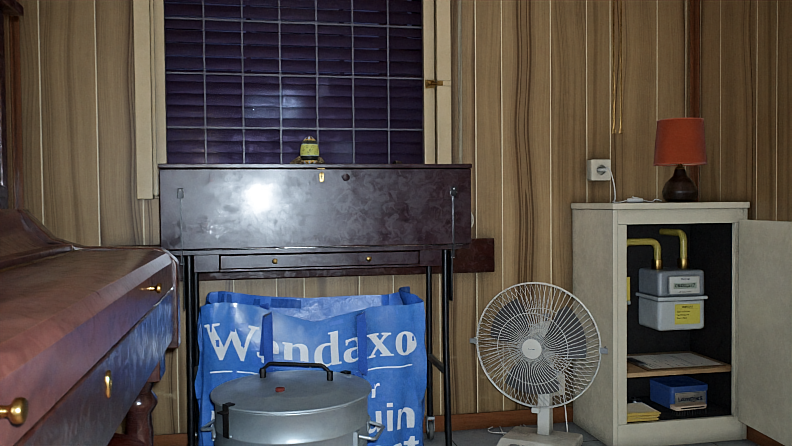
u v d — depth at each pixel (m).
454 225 2.358
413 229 2.340
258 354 1.979
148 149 2.505
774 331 2.377
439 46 2.698
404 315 2.077
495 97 2.758
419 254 2.372
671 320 2.657
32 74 2.438
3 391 0.501
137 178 2.501
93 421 0.767
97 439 0.784
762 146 2.533
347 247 2.315
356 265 2.348
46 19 2.442
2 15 1.469
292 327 2.014
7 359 0.526
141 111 2.498
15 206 2.405
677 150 2.636
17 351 0.550
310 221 2.275
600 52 2.837
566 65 2.811
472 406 2.772
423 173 2.342
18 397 0.492
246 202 2.235
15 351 0.546
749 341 2.521
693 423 2.579
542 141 2.800
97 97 2.480
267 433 1.586
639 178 2.884
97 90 2.479
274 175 2.249
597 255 2.616
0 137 1.409
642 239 2.703
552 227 2.817
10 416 0.484
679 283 2.641
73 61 2.462
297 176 2.263
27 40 2.432
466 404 2.768
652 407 2.733
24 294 0.763
